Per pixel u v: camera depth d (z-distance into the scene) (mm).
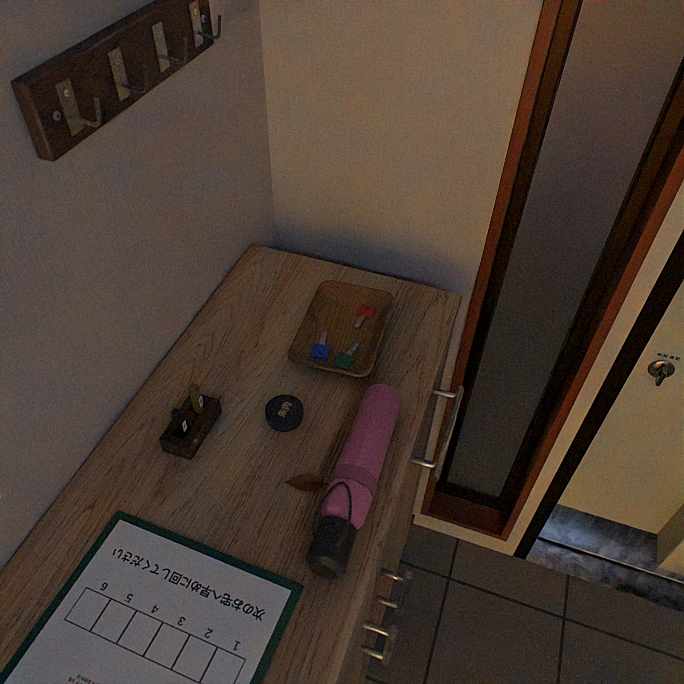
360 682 1155
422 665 1453
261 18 862
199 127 783
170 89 702
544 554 1649
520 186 969
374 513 689
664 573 1590
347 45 847
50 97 508
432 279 1083
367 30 824
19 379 590
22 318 573
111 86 575
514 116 837
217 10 752
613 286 983
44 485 670
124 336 744
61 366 645
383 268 1104
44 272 584
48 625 593
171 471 720
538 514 1472
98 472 717
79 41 550
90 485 704
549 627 1521
